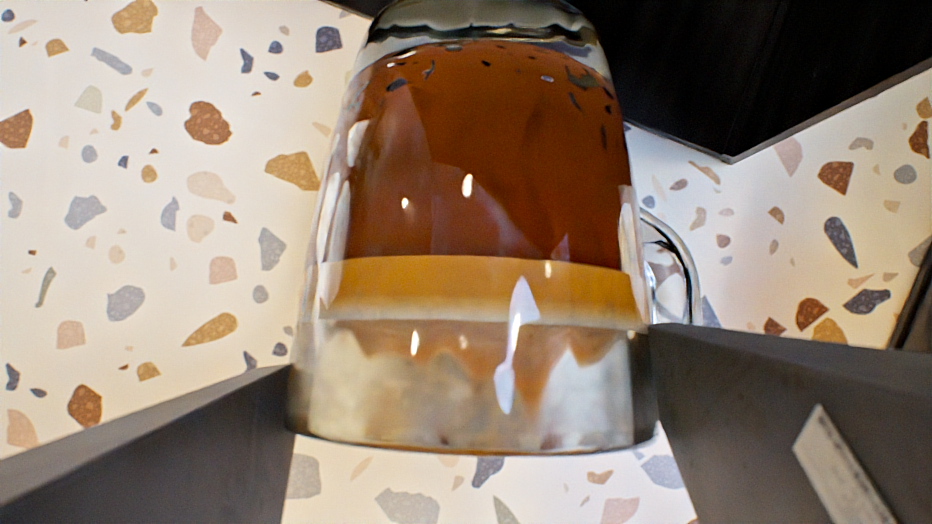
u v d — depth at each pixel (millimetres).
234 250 168
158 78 171
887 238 173
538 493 166
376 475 165
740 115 168
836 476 56
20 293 166
